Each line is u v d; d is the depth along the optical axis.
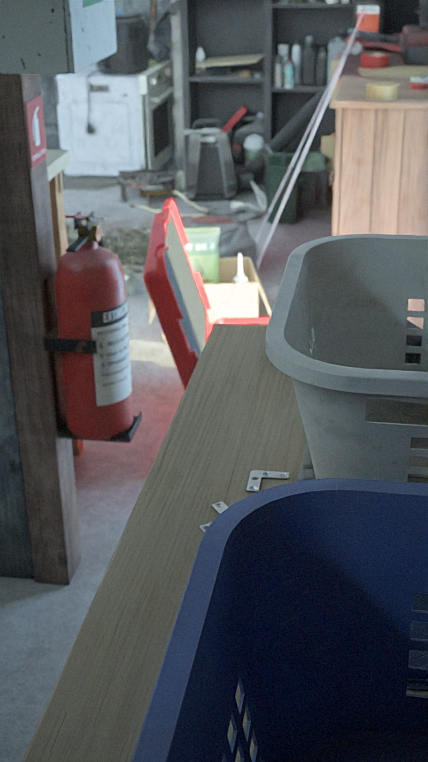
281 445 1.214
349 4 5.343
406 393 0.919
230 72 5.767
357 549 0.753
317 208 5.358
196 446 1.215
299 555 0.748
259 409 1.300
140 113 5.791
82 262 2.076
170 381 3.483
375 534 0.748
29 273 2.104
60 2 1.762
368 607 0.763
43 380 2.210
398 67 4.187
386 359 1.328
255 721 0.704
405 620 0.761
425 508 0.737
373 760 0.764
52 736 0.796
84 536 2.640
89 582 2.462
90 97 5.831
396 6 4.932
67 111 5.895
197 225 5.148
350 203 3.595
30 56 1.811
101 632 0.908
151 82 5.801
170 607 0.939
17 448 2.306
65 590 2.435
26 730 2.025
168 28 6.169
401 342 1.320
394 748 0.774
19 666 2.195
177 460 1.185
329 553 0.754
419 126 3.440
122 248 4.758
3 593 2.428
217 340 1.506
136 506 1.097
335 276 1.292
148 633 0.906
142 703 0.827
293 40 5.732
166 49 5.701
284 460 1.181
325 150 5.664
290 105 5.891
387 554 0.751
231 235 4.205
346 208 3.605
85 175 6.071
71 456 2.397
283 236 4.957
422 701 0.775
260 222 5.178
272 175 5.019
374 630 0.767
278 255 4.694
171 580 0.976
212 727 0.599
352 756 0.767
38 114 2.027
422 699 0.775
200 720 0.577
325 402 0.979
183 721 0.546
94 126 5.900
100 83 5.783
